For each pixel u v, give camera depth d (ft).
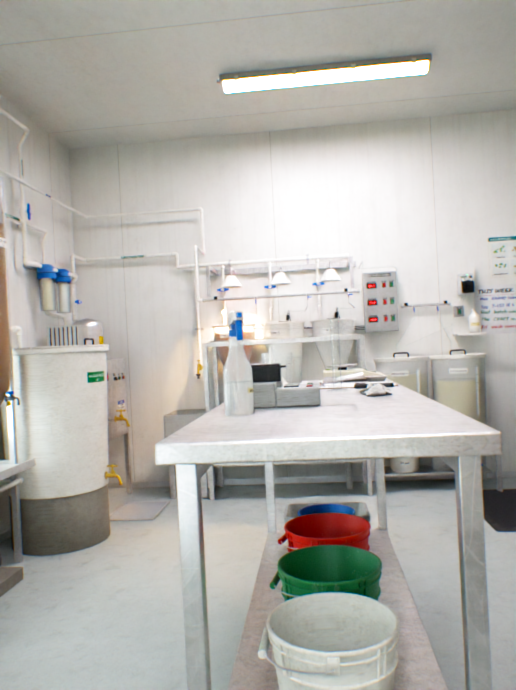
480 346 14.192
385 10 9.618
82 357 10.452
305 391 5.105
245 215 14.764
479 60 11.524
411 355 14.359
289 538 6.074
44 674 6.353
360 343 13.046
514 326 14.089
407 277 14.362
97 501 10.718
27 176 12.917
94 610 7.893
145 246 15.029
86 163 15.181
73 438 10.328
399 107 13.635
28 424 10.153
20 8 9.051
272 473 8.761
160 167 14.982
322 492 13.596
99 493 10.777
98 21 9.510
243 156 14.764
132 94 12.236
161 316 14.992
